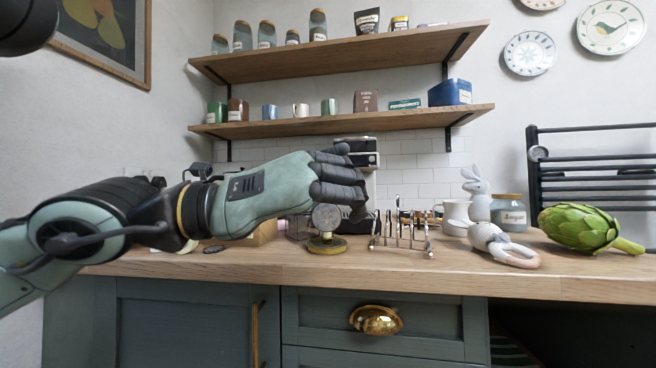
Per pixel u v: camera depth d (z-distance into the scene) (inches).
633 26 32.13
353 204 8.15
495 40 35.67
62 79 21.01
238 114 35.57
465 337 13.53
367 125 33.89
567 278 11.28
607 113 32.70
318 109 40.16
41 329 19.17
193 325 16.97
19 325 17.92
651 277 10.89
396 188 36.96
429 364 13.81
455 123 33.22
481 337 13.38
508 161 34.63
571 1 34.09
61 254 5.70
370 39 30.42
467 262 13.50
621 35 32.50
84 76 22.76
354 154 22.54
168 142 33.01
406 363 14.03
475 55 36.08
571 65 33.74
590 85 33.21
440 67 36.92
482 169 35.21
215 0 44.72
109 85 25.11
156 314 17.55
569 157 29.73
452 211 20.48
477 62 35.99
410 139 36.91
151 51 29.76
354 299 15.03
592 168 29.21
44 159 19.64
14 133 17.92
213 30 44.51
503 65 35.32
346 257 14.94
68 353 18.58
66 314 18.78
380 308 14.35
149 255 16.36
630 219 31.70
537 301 21.73
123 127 26.53
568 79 33.73
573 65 33.69
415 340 14.00
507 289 11.71
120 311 18.12
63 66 21.11
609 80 32.83
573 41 33.82
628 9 32.22
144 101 29.33
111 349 17.75
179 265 15.05
